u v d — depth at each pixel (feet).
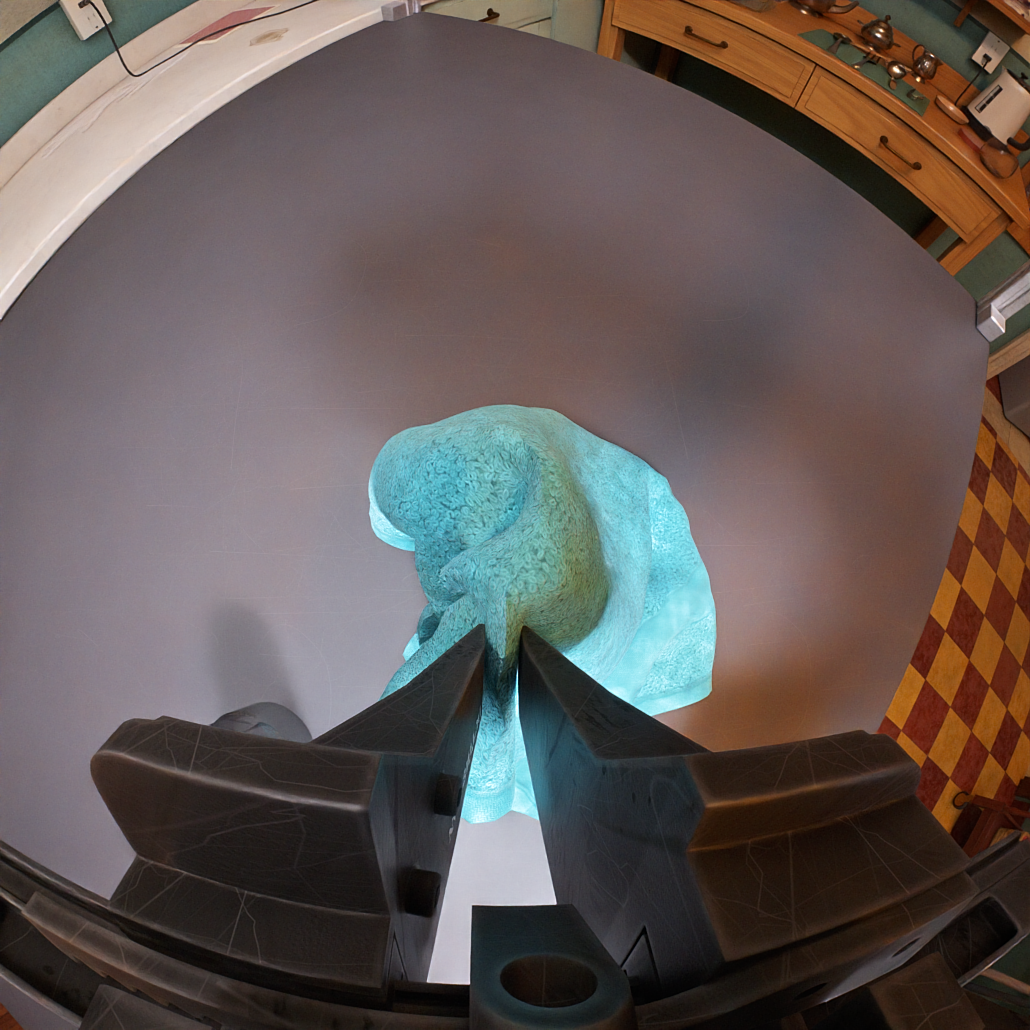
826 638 0.876
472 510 0.402
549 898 0.755
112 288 1.031
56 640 0.814
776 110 3.535
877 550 0.920
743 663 0.863
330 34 1.513
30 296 1.041
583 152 1.153
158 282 1.031
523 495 0.400
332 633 0.855
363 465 0.925
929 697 3.702
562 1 2.334
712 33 2.194
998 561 4.048
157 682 0.814
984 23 1.098
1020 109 1.346
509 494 0.402
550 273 1.037
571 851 0.201
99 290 1.032
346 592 0.872
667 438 0.955
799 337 1.031
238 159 1.150
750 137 1.233
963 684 3.728
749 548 0.912
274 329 0.991
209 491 0.905
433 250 1.046
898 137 1.974
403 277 1.026
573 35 2.778
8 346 0.995
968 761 3.529
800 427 0.975
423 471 0.414
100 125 1.375
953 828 3.352
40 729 0.760
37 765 0.736
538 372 0.978
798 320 1.043
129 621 0.838
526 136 1.165
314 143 1.157
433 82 1.246
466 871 0.765
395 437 0.538
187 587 0.861
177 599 0.854
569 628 0.402
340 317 0.999
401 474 0.434
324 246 1.049
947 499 0.957
